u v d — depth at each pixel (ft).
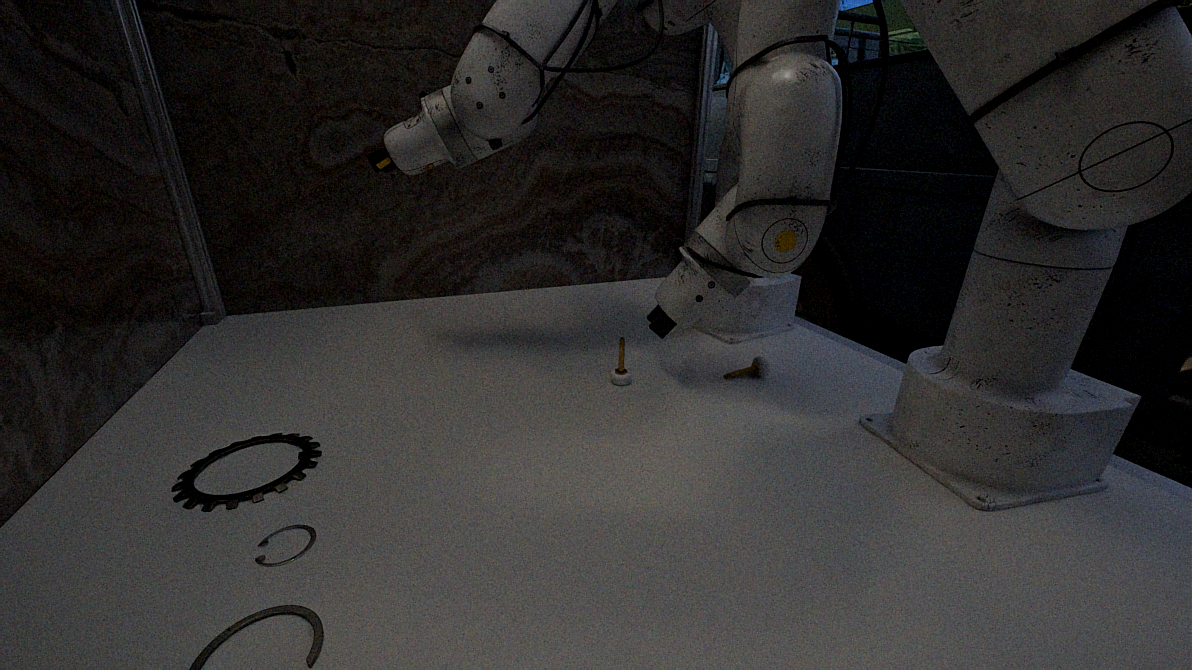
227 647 0.818
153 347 1.767
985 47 0.812
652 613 0.893
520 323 2.309
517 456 1.331
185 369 1.785
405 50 2.218
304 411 1.528
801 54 1.206
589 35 1.641
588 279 2.975
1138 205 0.787
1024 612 0.910
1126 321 3.283
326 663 0.796
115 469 1.246
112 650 0.809
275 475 1.236
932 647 0.843
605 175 2.780
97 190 1.560
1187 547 1.070
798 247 1.303
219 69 2.005
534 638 0.843
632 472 1.276
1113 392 1.219
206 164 2.098
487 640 0.838
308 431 1.424
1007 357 1.169
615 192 2.839
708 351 2.039
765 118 1.203
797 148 1.201
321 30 2.082
